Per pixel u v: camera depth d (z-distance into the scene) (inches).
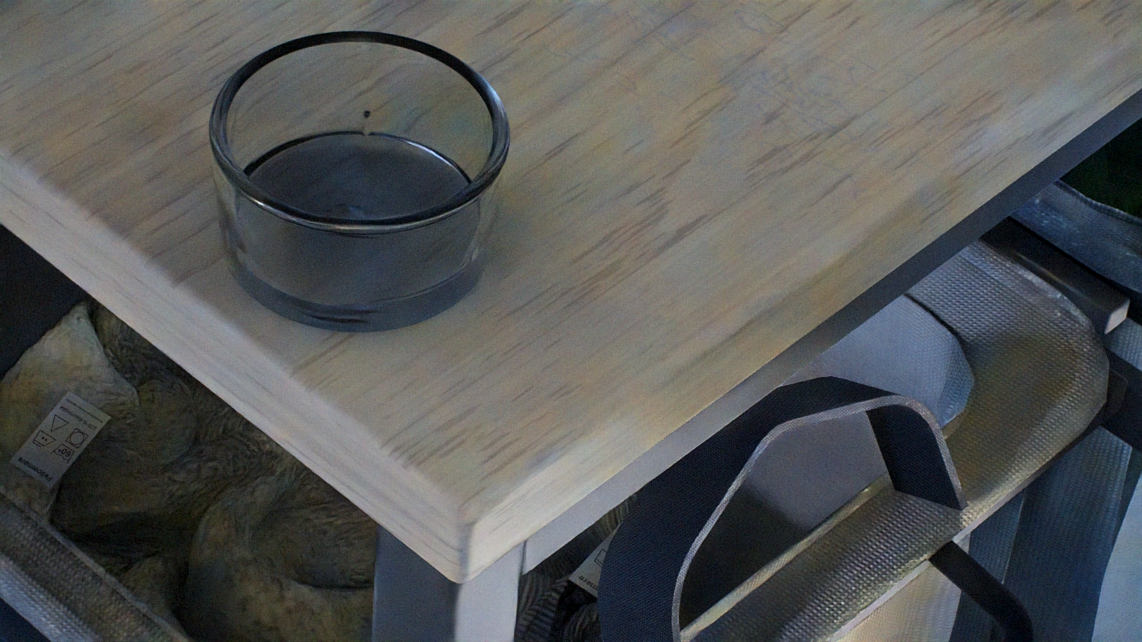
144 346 36.38
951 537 32.01
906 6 25.58
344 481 22.46
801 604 31.24
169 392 36.21
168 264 23.03
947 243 25.60
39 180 23.56
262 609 34.05
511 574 22.89
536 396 22.38
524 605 37.06
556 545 23.36
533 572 37.52
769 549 39.07
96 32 24.71
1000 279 34.50
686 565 29.35
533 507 22.21
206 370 23.08
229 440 35.04
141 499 34.78
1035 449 32.72
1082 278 35.24
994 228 35.69
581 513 23.38
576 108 24.48
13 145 23.77
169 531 35.30
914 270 25.41
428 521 21.92
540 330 22.82
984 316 34.37
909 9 25.56
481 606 22.82
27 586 30.57
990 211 25.89
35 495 34.51
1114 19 25.65
